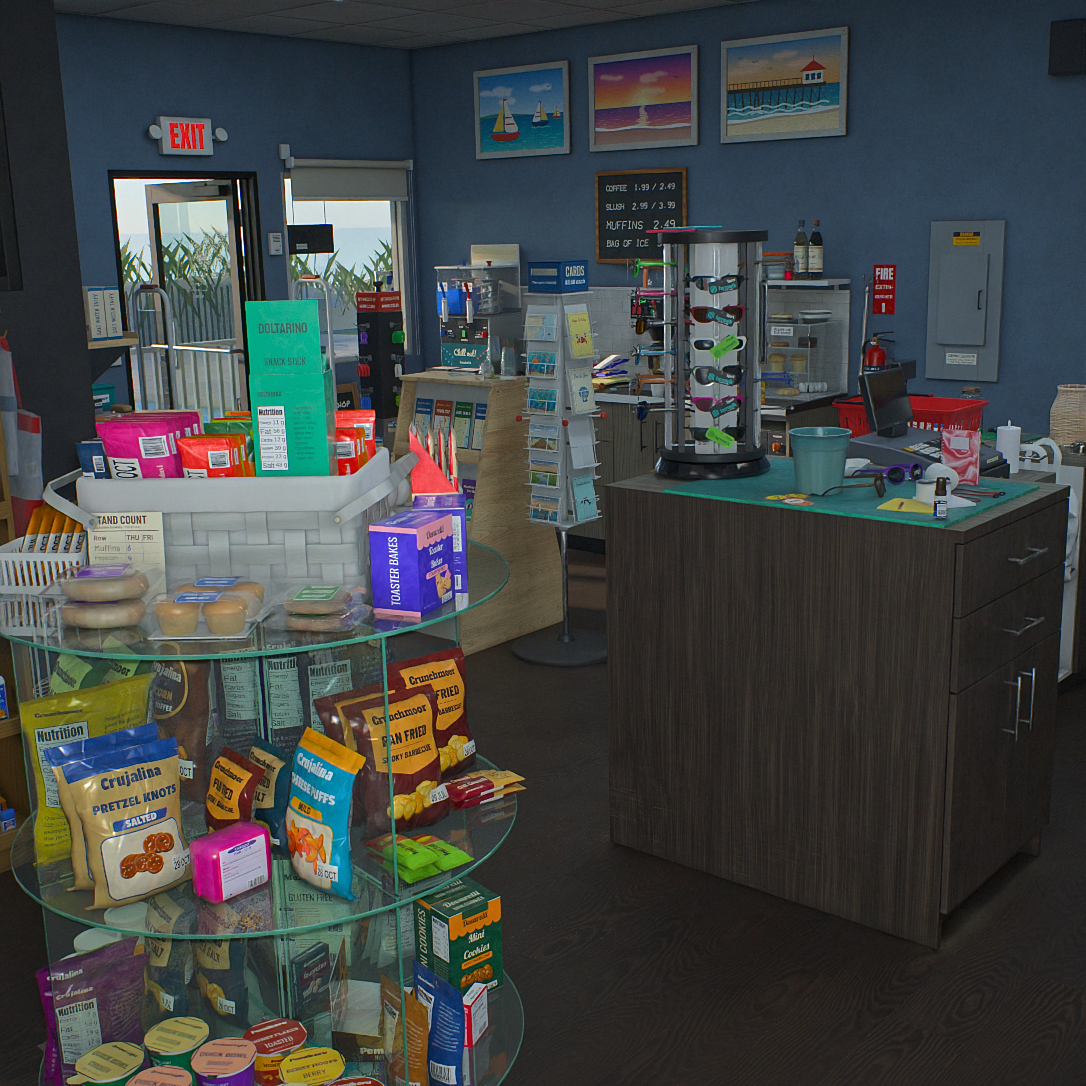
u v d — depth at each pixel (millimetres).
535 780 4541
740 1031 3112
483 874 3895
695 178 7374
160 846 1942
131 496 1947
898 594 3310
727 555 3610
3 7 4058
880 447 4219
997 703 3469
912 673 3326
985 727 3428
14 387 3912
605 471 7389
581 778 4548
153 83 7196
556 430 5577
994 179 6345
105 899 1916
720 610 3658
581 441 5658
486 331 8043
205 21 7195
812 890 3639
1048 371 6353
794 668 3542
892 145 6629
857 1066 2974
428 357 8924
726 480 3811
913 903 3447
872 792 3463
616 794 4025
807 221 6996
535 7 7009
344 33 7795
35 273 4242
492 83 8123
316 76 7995
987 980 3293
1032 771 3728
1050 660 3723
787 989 3277
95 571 1890
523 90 7985
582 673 5604
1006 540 3374
